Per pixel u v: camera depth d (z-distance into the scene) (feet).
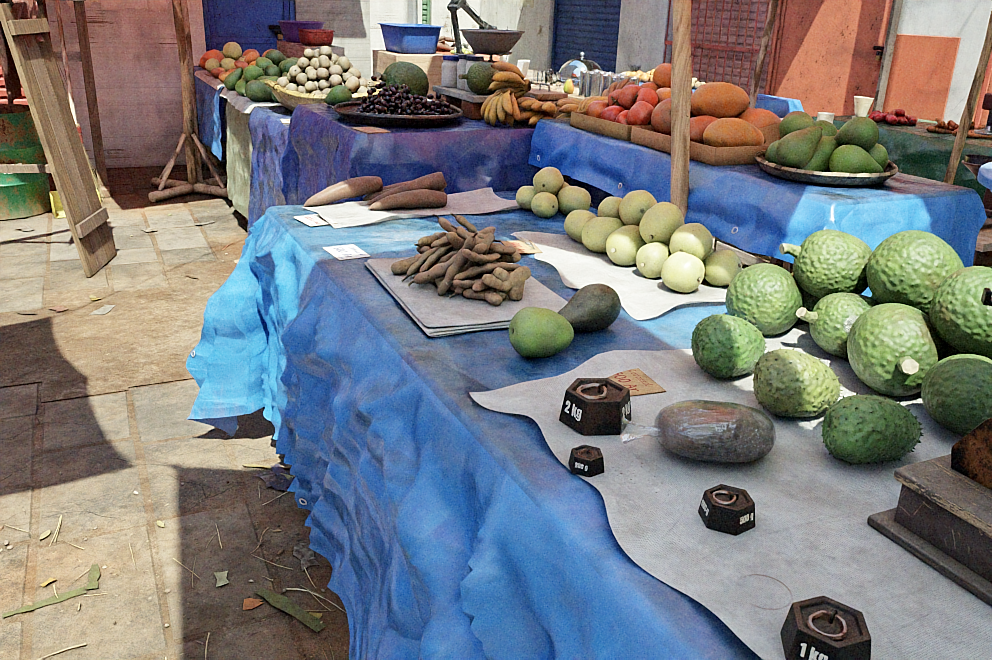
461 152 9.243
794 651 2.497
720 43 28.367
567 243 6.855
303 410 6.157
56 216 16.684
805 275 4.828
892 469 3.627
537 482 3.443
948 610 2.775
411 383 4.434
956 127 16.339
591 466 3.468
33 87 12.378
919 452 3.776
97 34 20.275
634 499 3.335
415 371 4.481
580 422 3.816
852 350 4.321
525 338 4.532
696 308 5.499
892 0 21.862
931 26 20.787
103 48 20.426
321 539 6.035
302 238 6.761
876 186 6.411
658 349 4.820
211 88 17.334
